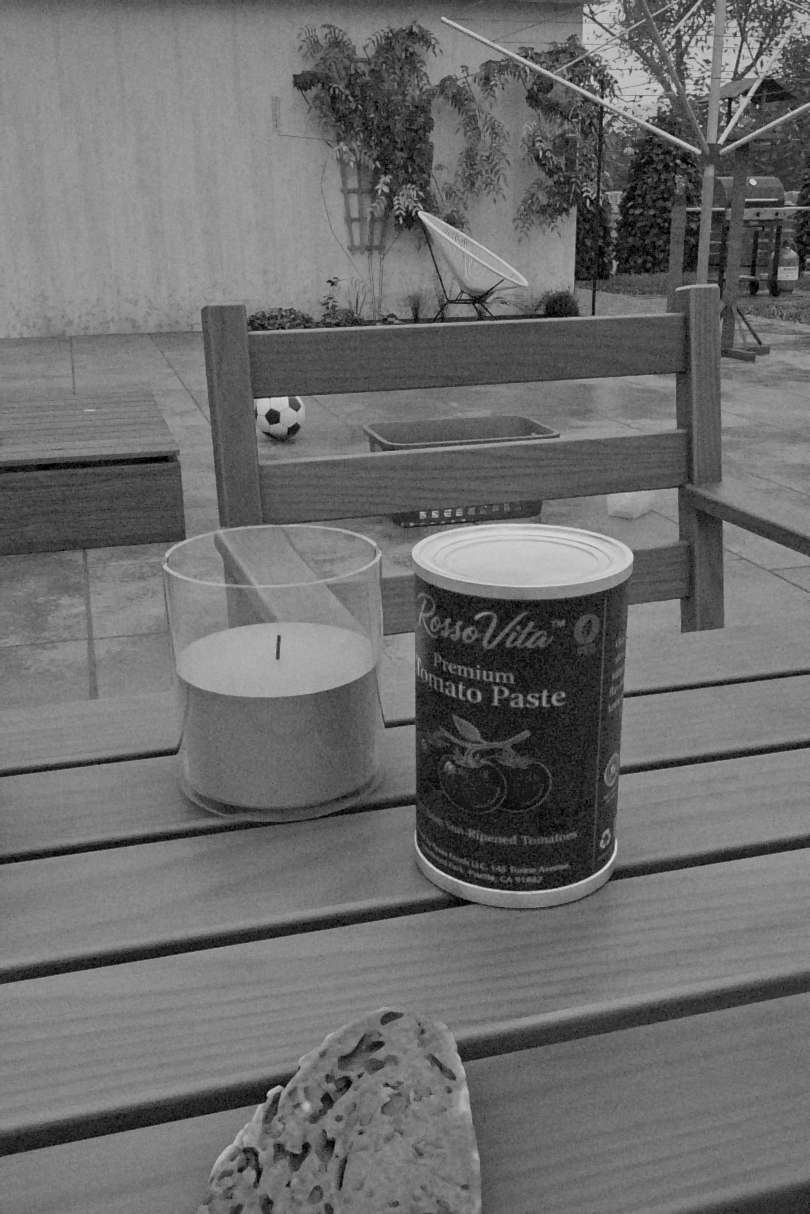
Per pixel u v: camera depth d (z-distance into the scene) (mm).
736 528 3605
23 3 8390
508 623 358
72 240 8961
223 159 9070
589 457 1168
